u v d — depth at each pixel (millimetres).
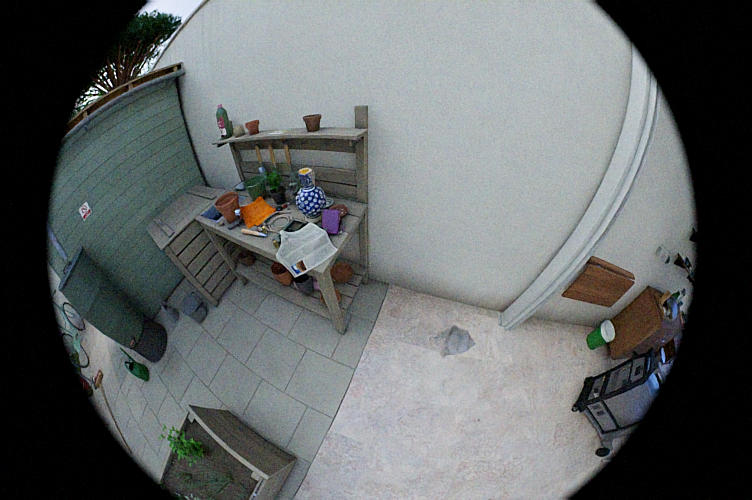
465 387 1043
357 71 696
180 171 1329
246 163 1250
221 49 654
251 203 1101
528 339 1231
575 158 544
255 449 528
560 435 480
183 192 1440
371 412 960
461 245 1170
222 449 392
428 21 440
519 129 617
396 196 1111
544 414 700
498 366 1117
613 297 717
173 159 1199
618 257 632
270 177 1037
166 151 1086
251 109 980
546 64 357
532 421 698
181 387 791
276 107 935
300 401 984
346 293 1387
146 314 1057
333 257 831
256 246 863
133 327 671
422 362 1218
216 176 1619
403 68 633
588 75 258
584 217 644
